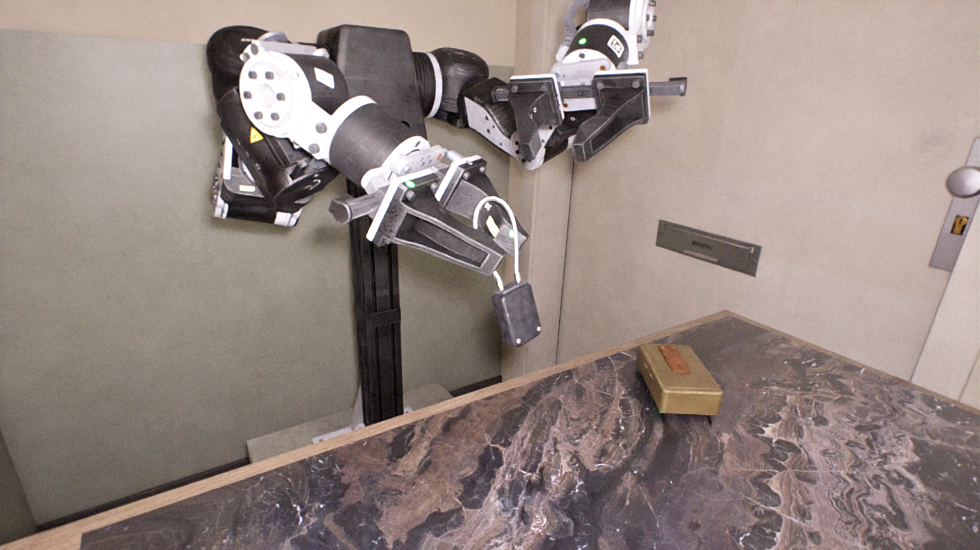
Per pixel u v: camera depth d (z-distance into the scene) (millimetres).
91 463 1307
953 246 895
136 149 1154
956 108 869
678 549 412
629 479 485
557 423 565
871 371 706
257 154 409
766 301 1210
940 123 890
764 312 1219
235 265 1350
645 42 490
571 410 589
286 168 404
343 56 659
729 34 1177
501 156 1713
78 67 1057
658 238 1444
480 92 736
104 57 1074
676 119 1333
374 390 885
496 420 566
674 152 1355
